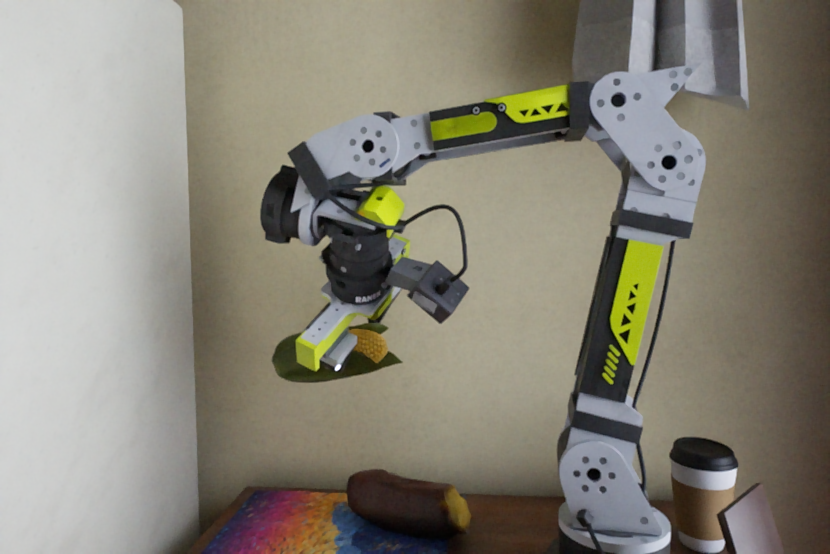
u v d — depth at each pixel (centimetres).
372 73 77.5
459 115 50.2
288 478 82.2
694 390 76.1
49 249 50.7
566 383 77.6
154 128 67.3
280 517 70.8
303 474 82.0
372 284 57.1
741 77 63.0
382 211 52.5
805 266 73.8
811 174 73.1
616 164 54.0
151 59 66.8
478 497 76.4
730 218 74.3
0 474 45.4
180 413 73.1
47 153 50.5
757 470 76.0
